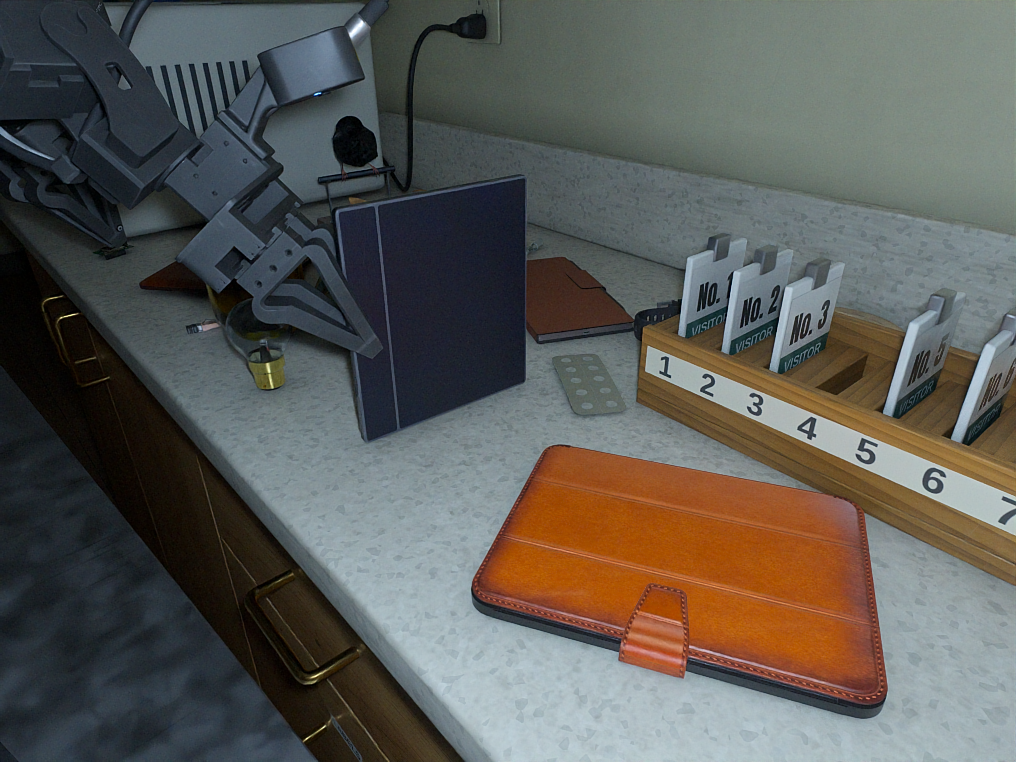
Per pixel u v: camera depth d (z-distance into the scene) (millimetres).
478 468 439
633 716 288
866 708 282
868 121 597
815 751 274
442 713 304
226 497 627
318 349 590
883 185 604
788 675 294
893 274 581
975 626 327
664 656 301
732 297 429
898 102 575
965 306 548
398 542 381
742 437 445
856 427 383
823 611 323
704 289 464
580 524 377
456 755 388
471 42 932
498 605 329
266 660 743
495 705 293
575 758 273
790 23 619
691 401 467
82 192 534
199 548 839
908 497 374
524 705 293
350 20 366
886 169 599
